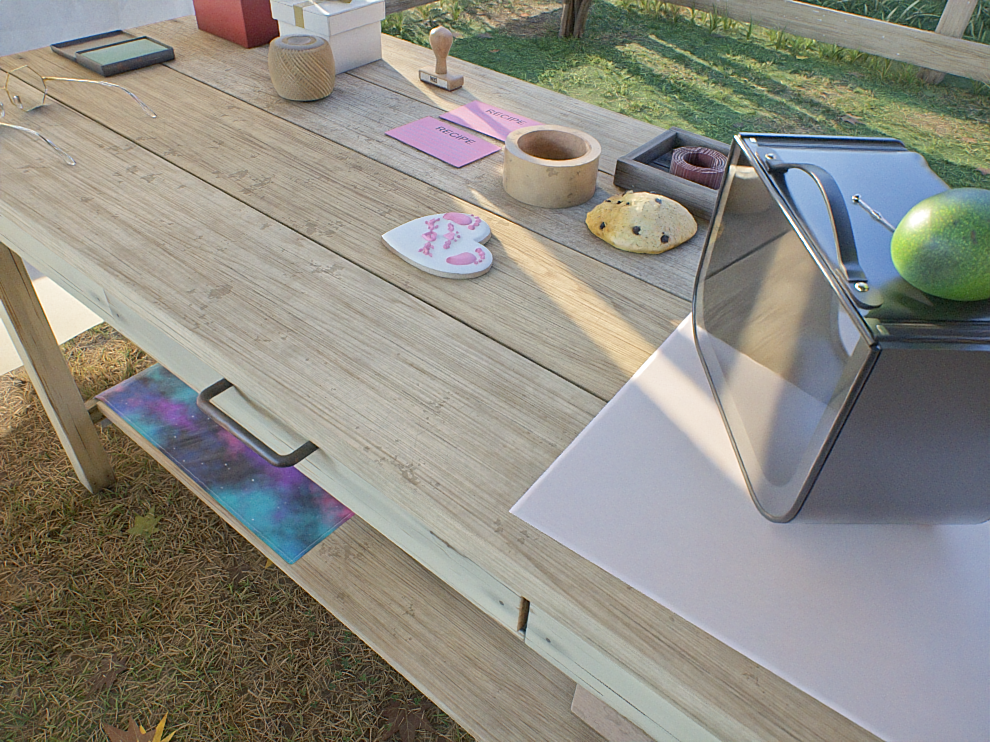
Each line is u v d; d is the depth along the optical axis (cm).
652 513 48.9
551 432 54.1
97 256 68.3
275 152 86.3
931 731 39.0
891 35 339.8
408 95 101.2
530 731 92.9
